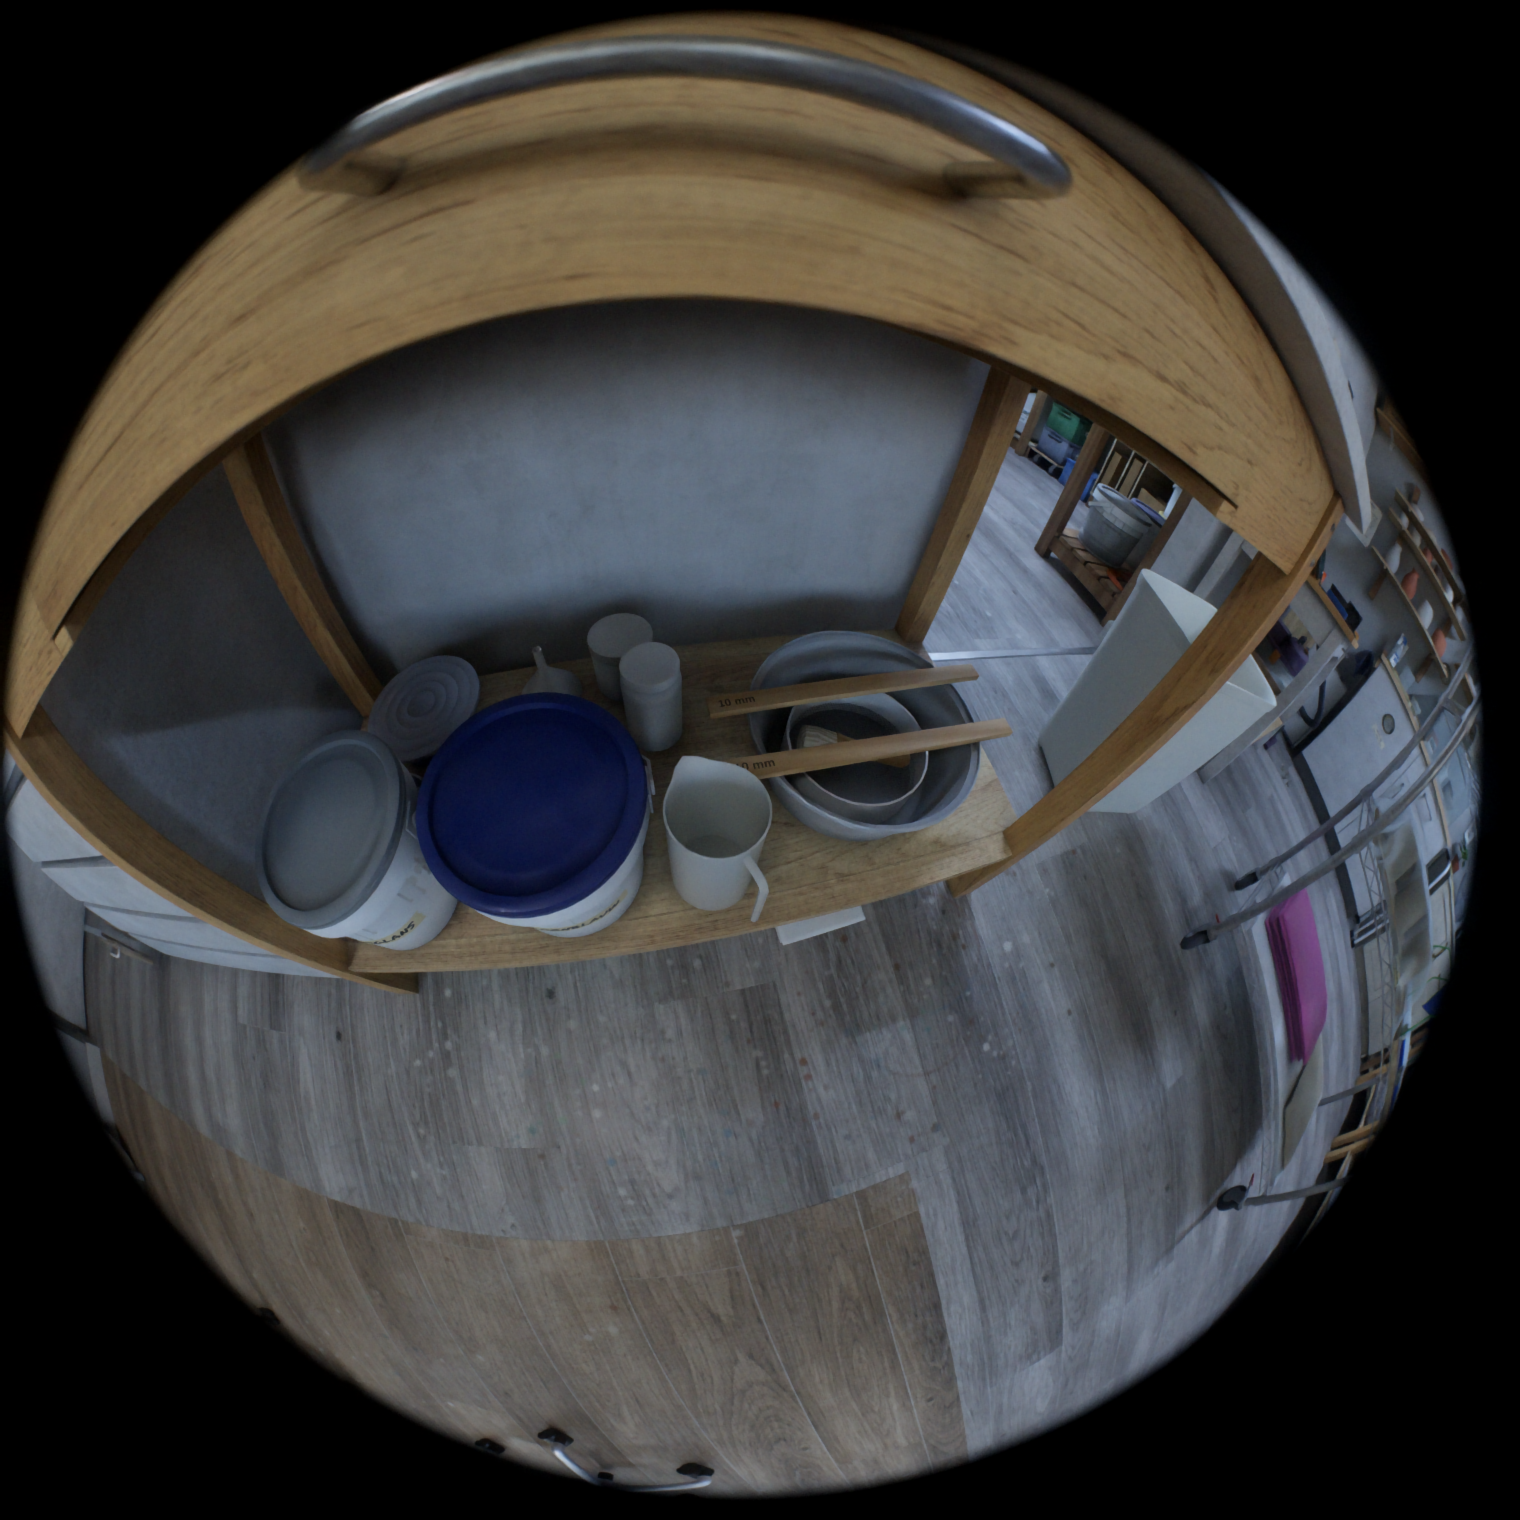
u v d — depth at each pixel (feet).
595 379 1.357
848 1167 1.659
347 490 1.304
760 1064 1.962
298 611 1.401
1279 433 0.214
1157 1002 2.091
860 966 2.276
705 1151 1.684
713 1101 1.838
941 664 3.612
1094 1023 2.058
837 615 2.802
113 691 0.393
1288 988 1.293
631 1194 1.506
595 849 1.208
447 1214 1.205
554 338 1.158
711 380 1.475
